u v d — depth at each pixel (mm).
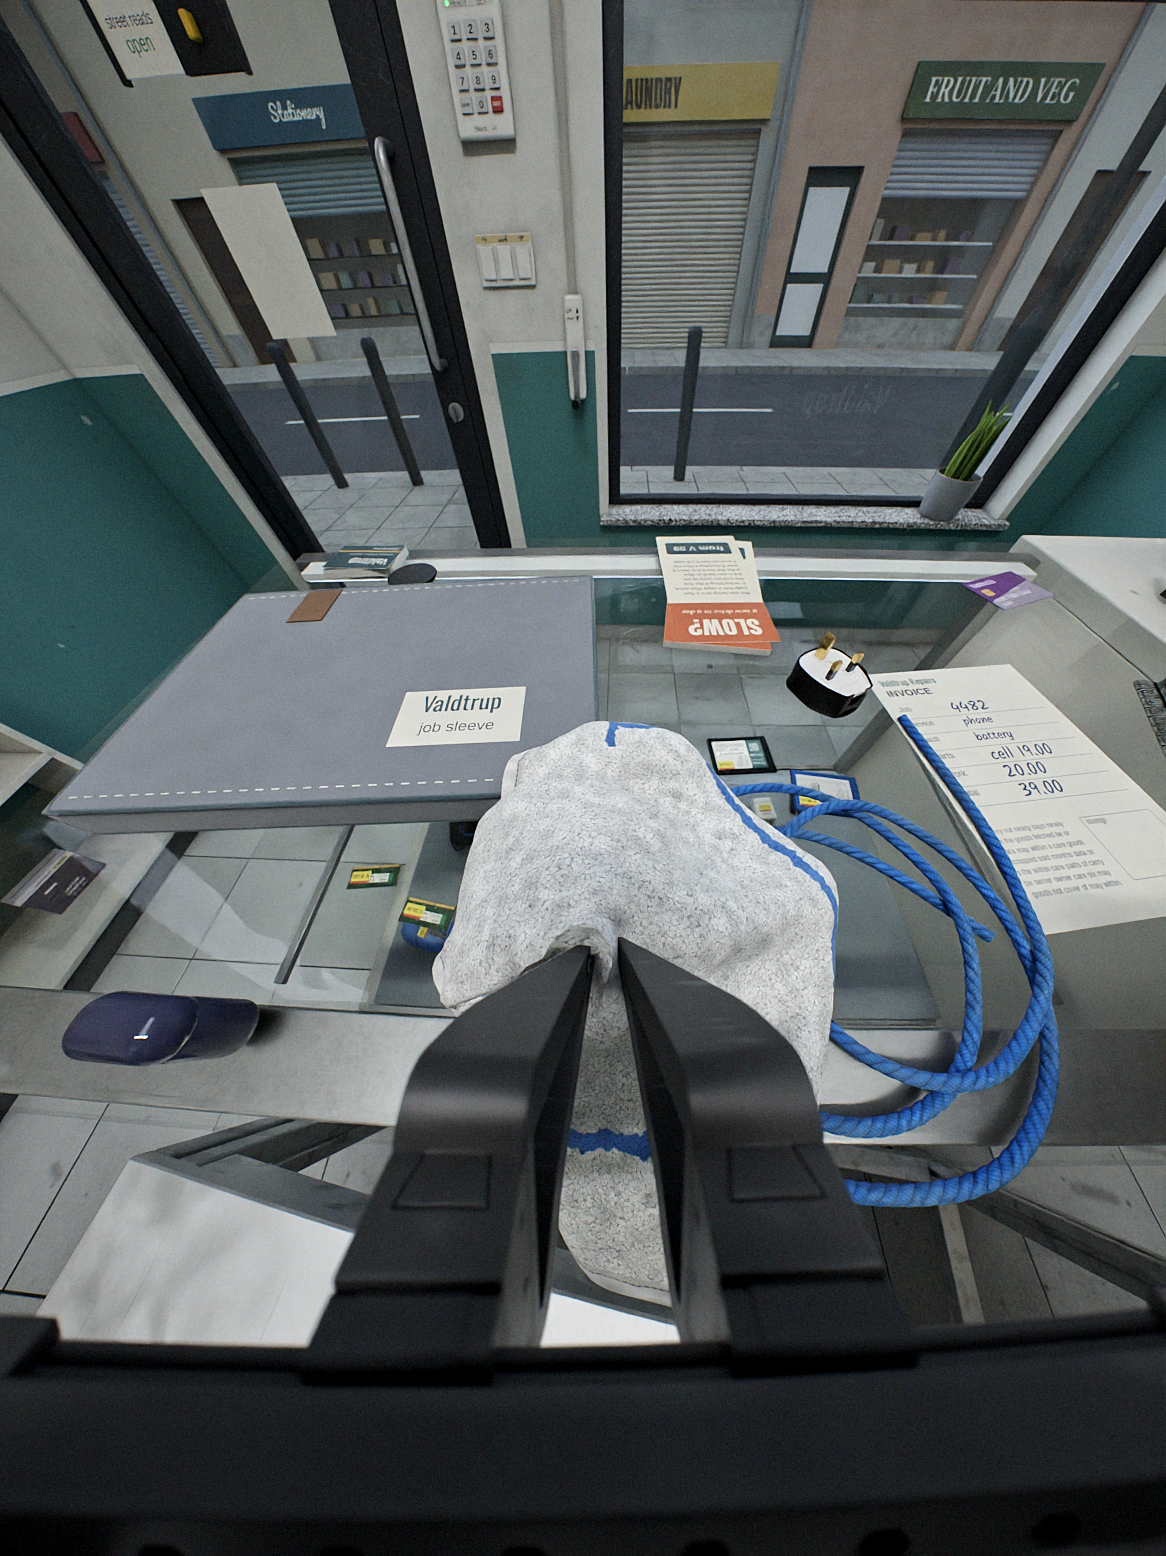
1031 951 189
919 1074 159
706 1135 51
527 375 1082
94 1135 811
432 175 811
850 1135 151
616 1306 209
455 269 918
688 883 147
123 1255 220
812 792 248
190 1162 257
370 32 682
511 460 1260
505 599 342
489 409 1150
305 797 222
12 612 985
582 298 955
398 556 446
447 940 188
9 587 978
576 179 807
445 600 344
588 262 905
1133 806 242
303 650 306
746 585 397
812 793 248
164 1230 227
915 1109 155
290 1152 345
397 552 449
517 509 1389
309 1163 361
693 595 386
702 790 218
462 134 750
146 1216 230
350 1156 793
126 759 241
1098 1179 742
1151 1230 697
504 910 137
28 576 1012
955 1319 582
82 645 1128
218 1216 230
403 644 307
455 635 312
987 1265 682
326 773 232
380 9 661
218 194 845
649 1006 78
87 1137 809
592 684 274
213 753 243
